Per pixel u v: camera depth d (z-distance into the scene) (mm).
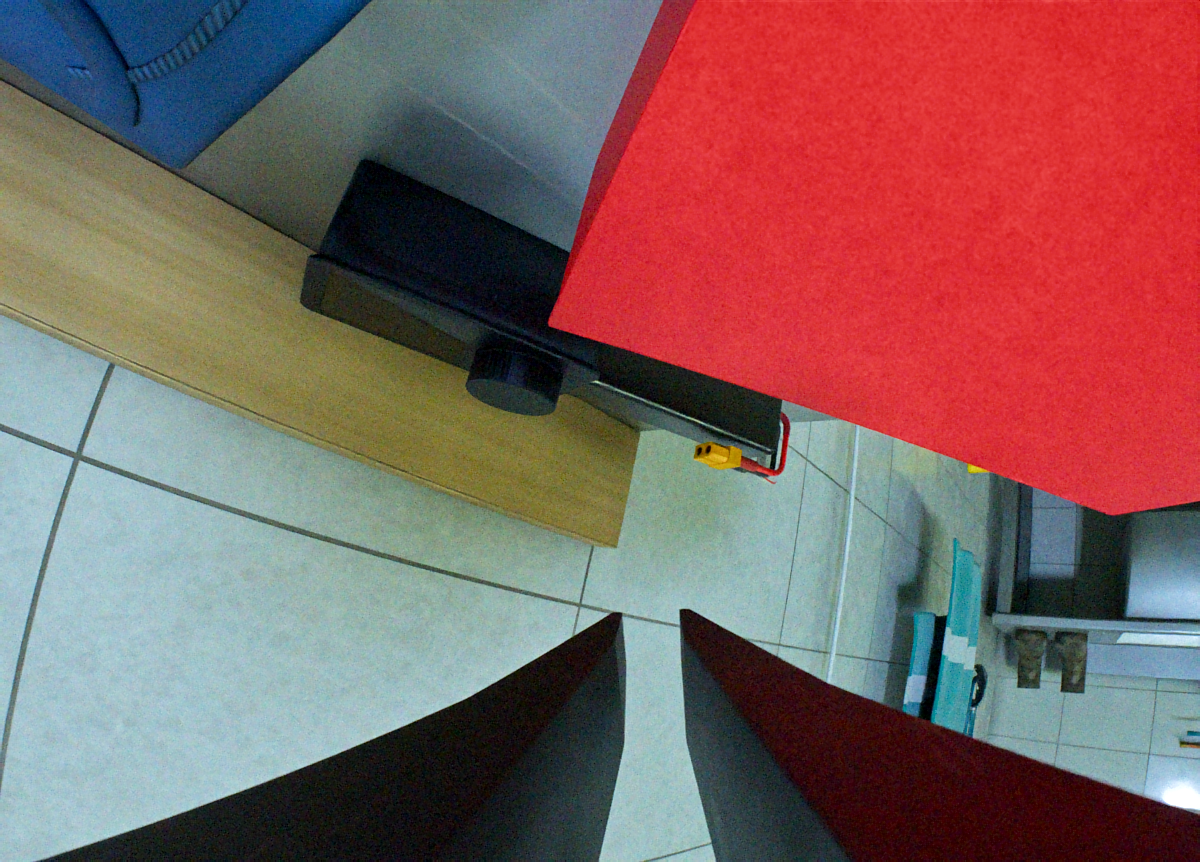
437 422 306
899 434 171
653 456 462
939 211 83
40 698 182
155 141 150
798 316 124
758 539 570
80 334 189
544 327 213
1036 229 79
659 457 467
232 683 241
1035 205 75
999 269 91
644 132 85
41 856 169
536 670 65
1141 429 126
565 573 392
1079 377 114
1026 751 1611
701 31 65
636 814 430
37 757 177
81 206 188
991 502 1603
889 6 55
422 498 321
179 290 218
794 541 625
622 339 154
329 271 183
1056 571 1760
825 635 682
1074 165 66
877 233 93
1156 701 1387
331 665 277
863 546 777
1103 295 87
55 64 120
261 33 108
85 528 203
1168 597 1146
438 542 327
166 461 230
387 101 162
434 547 325
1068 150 64
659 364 267
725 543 528
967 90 62
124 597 212
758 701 51
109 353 197
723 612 523
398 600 307
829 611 691
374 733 289
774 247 104
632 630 436
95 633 202
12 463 184
